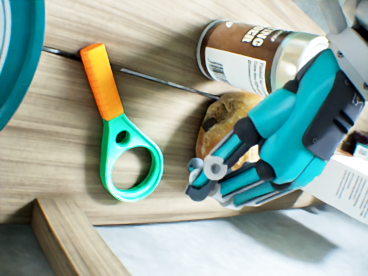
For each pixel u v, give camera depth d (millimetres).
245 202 166
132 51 253
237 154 147
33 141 225
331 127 137
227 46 266
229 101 320
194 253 332
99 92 234
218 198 161
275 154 140
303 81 139
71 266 180
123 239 310
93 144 261
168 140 314
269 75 237
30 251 230
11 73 119
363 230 612
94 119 254
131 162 294
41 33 120
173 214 358
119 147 266
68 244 200
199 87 314
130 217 317
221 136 308
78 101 239
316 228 538
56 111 229
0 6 104
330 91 132
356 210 402
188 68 296
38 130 225
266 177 144
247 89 274
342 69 133
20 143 218
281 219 530
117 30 237
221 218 453
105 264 195
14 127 211
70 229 219
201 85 314
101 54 222
